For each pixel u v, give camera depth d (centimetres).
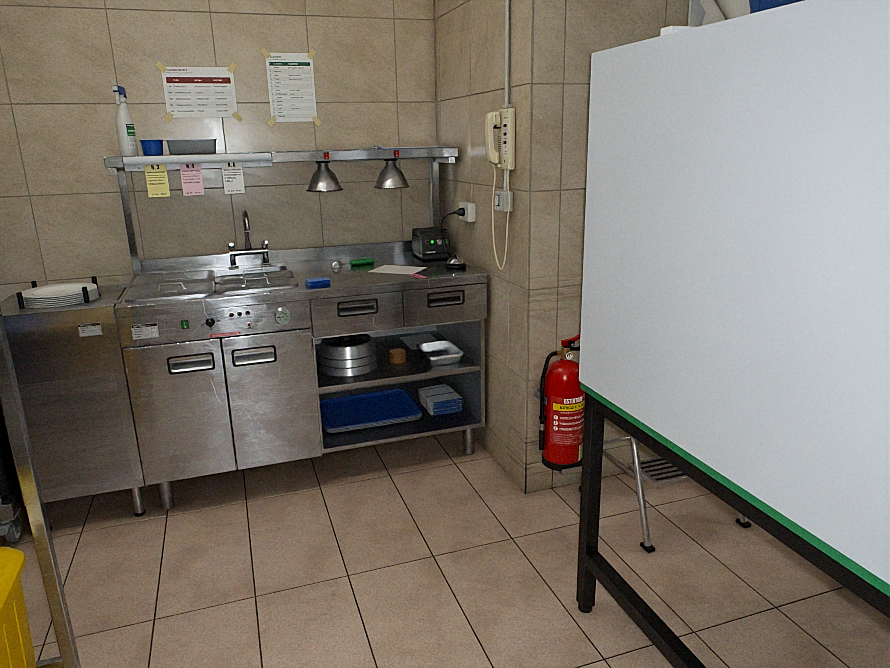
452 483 283.4
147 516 263.8
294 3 291.1
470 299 280.4
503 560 230.9
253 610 209.1
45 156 276.1
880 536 100.4
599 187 164.8
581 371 184.2
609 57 154.5
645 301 151.5
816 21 101.1
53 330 234.0
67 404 242.0
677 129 134.4
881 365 97.1
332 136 311.4
